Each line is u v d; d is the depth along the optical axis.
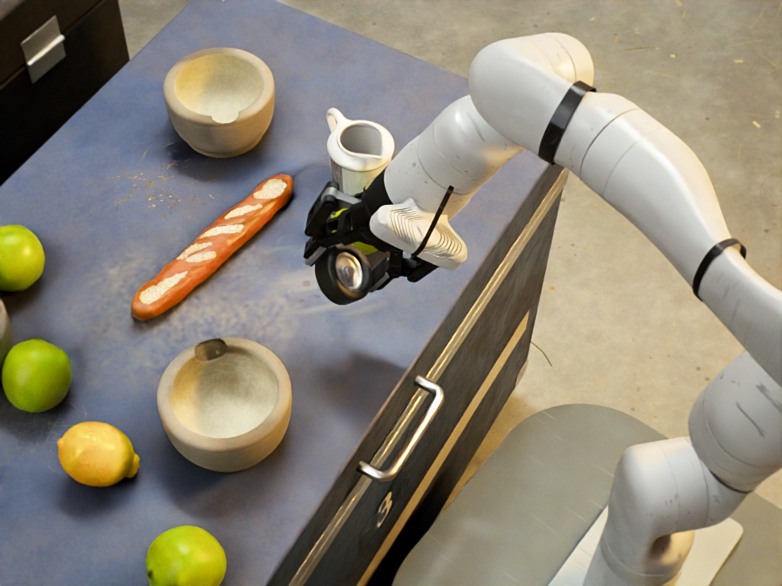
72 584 1.114
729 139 2.319
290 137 1.452
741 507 1.528
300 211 1.384
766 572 1.477
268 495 1.171
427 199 1.053
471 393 1.607
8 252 1.262
